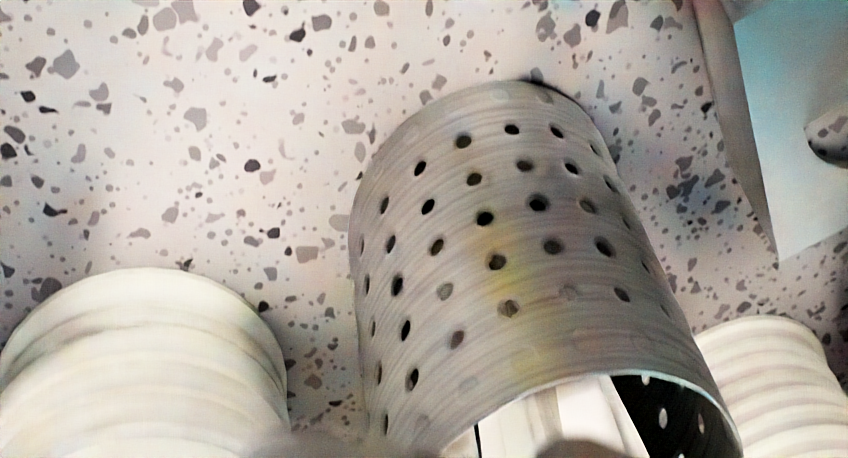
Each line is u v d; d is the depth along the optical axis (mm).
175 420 291
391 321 273
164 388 293
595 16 302
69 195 301
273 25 282
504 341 242
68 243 311
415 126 303
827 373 393
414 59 298
